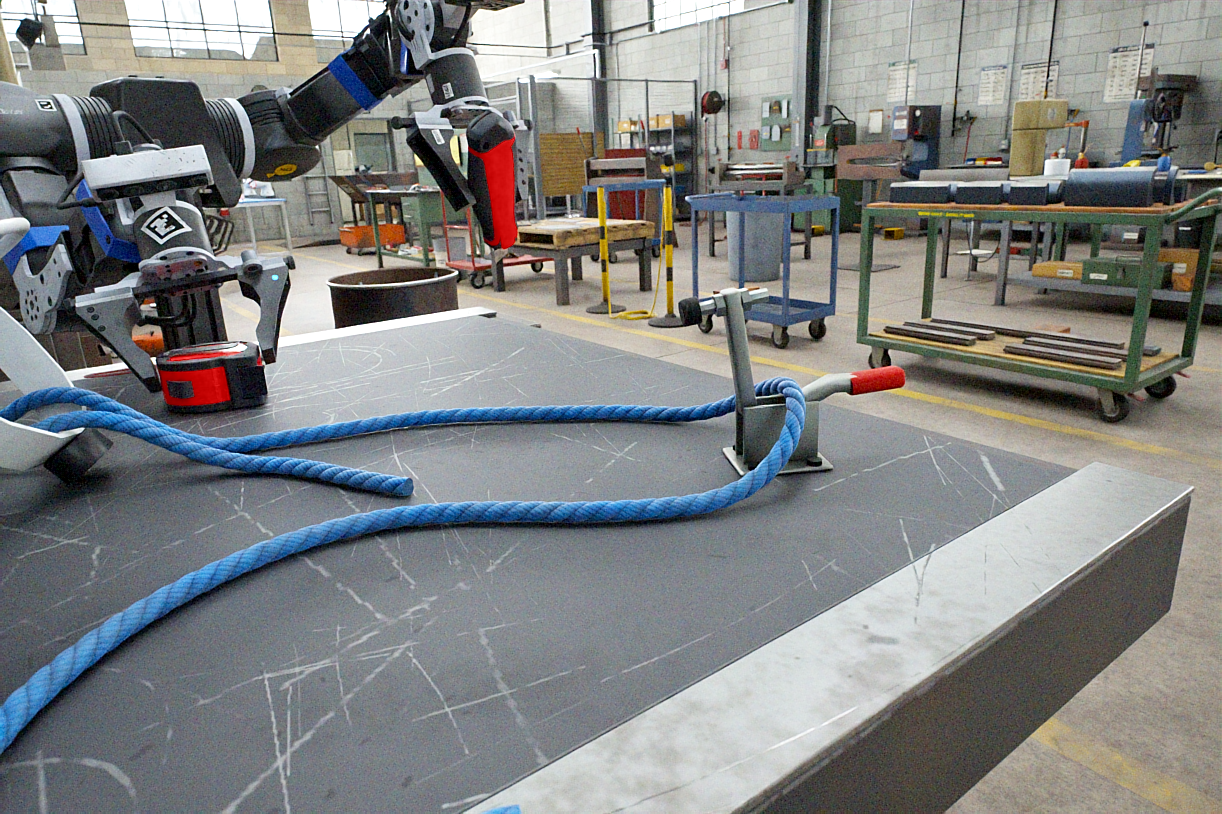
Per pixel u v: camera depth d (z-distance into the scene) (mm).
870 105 11088
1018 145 6224
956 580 339
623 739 255
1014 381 3851
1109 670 1730
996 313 5404
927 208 3641
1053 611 337
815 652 295
